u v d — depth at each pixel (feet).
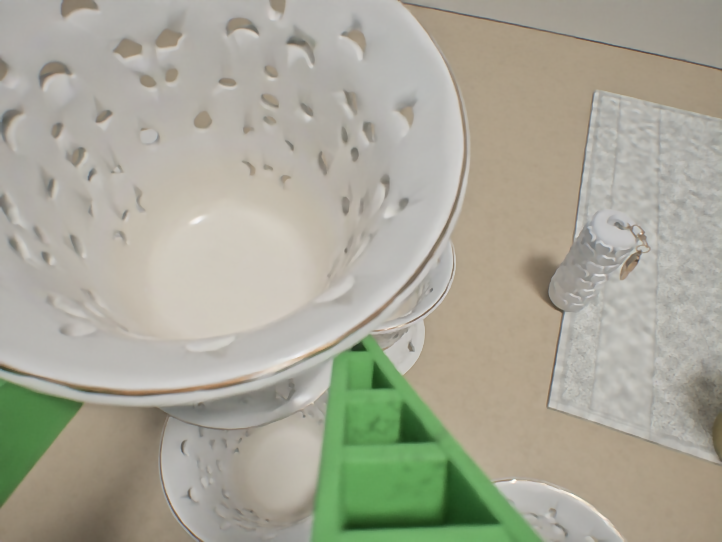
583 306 1.270
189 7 0.374
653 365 1.206
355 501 0.179
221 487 0.868
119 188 0.454
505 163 1.596
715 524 1.024
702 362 1.210
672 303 1.302
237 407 0.540
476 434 1.128
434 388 1.187
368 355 0.256
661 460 1.096
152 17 0.371
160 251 0.522
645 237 1.023
